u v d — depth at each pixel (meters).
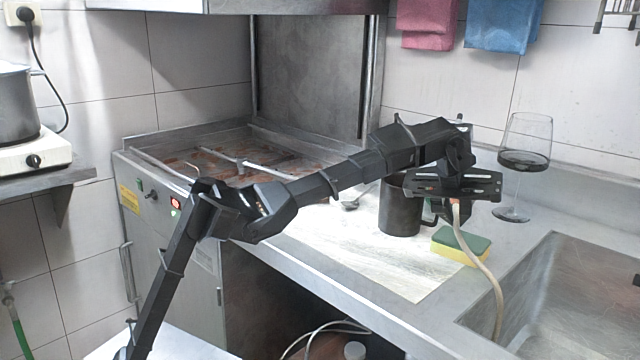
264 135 1.640
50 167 1.009
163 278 0.519
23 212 1.235
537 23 0.932
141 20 1.314
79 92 1.249
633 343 0.858
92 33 1.229
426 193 0.688
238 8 0.853
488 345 0.596
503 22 0.947
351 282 0.718
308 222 0.917
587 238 0.884
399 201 0.834
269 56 1.544
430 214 0.970
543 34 0.956
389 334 0.653
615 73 0.882
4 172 0.941
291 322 1.275
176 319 1.325
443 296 0.695
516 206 1.020
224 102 1.607
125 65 1.318
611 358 0.895
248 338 1.159
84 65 1.238
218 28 1.503
